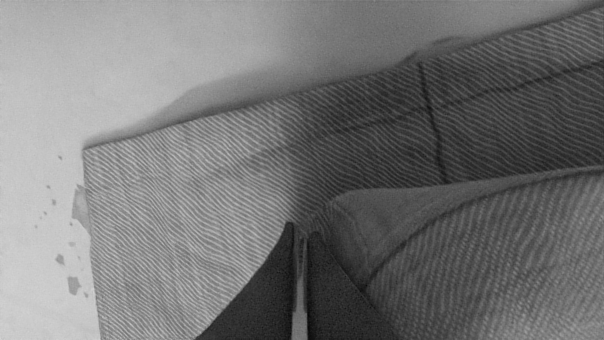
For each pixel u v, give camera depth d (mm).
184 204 184
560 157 154
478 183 117
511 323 95
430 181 163
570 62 153
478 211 105
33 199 210
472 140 160
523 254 100
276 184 173
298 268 148
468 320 94
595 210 104
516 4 160
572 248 102
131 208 196
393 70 167
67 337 215
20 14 200
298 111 170
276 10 177
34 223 211
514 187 107
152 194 192
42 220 210
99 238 201
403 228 114
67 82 199
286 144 172
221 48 184
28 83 203
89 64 196
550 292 99
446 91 163
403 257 108
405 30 169
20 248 214
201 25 184
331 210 148
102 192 198
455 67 162
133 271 199
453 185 122
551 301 98
